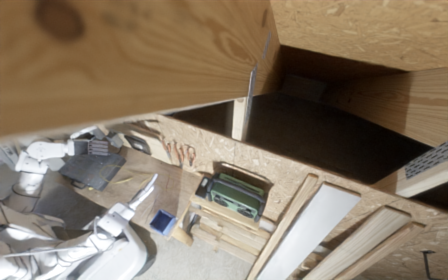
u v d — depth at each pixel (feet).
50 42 0.284
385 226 2.221
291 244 3.051
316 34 1.940
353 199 2.175
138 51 0.442
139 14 0.411
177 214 3.448
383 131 7.791
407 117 2.208
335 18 1.444
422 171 1.734
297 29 1.938
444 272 2.849
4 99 0.259
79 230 3.386
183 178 3.869
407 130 2.130
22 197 2.639
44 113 0.308
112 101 0.421
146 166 4.024
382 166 6.818
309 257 3.704
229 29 0.889
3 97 0.257
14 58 0.254
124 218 2.495
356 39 1.782
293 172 2.378
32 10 0.255
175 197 3.634
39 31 0.269
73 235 3.177
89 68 0.351
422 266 2.994
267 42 1.834
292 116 8.244
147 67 0.485
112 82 0.405
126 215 2.451
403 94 2.443
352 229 2.971
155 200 3.588
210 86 0.906
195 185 3.782
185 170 3.981
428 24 1.181
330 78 5.741
